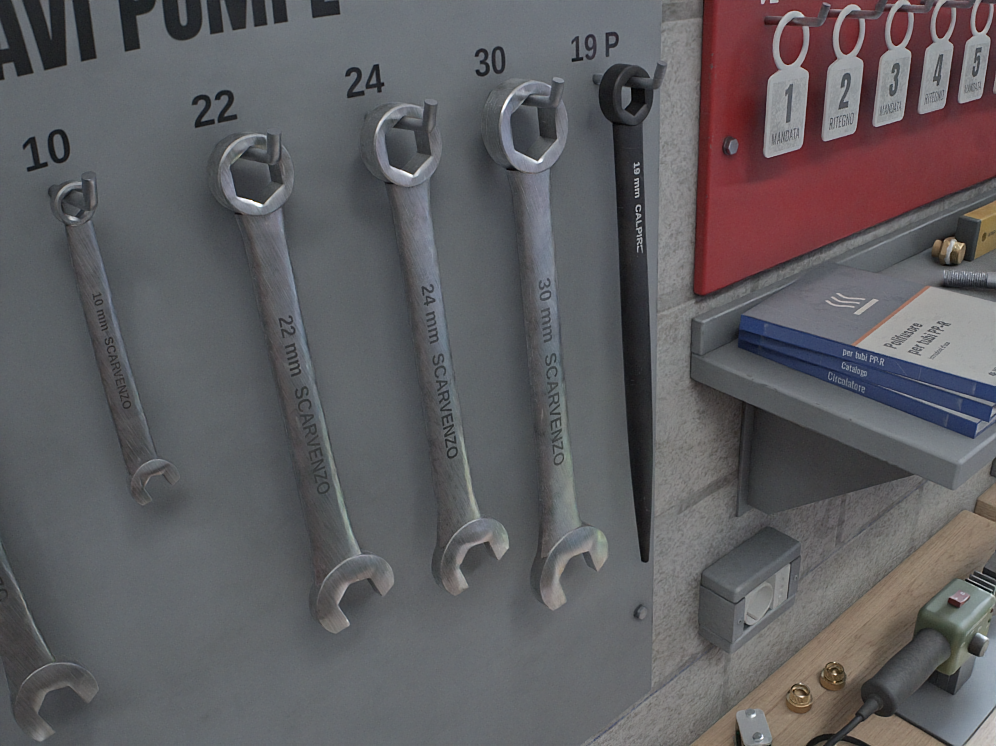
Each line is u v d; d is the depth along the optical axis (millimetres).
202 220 433
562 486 629
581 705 824
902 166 891
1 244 366
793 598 993
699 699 1015
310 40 438
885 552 1262
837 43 705
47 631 444
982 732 1063
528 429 646
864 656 1159
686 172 687
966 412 670
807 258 850
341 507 505
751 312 751
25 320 387
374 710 637
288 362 456
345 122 468
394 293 527
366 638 607
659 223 686
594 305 649
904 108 856
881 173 868
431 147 473
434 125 446
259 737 571
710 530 901
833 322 740
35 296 386
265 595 537
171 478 433
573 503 644
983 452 666
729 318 774
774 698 1096
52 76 356
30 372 396
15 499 410
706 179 691
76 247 368
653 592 866
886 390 700
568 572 739
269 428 500
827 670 1104
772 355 760
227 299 456
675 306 735
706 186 694
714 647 997
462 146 524
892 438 669
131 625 480
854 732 1057
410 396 561
